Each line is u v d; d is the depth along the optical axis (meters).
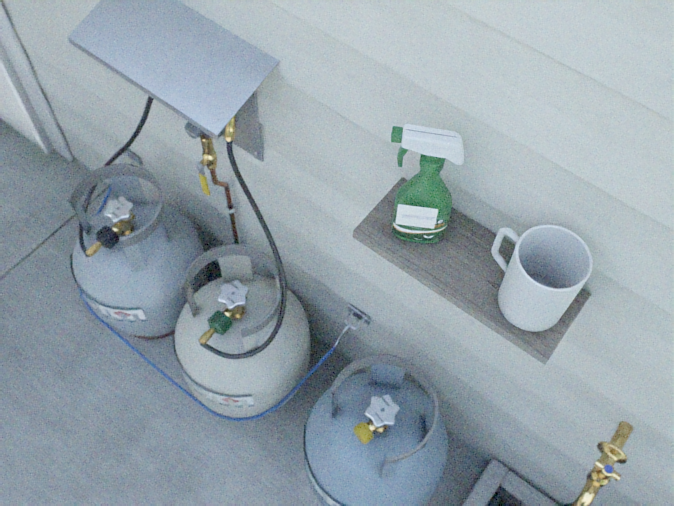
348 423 1.490
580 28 0.773
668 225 0.881
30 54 1.869
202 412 1.838
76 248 1.752
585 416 1.341
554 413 1.418
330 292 1.706
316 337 1.954
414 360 1.670
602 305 1.084
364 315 1.655
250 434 1.812
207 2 1.188
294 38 1.108
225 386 1.591
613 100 0.813
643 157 0.842
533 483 1.720
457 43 0.903
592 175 0.905
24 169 2.213
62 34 1.636
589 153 0.886
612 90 0.805
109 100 1.731
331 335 1.892
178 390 1.866
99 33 1.229
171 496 1.729
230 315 1.549
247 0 1.117
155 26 1.220
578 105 0.850
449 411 1.751
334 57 1.078
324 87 1.141
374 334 1.711
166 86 1.176
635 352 1.104
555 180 0.962
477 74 0.917
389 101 1.068
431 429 1.353
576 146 0.892
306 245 1.608
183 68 1.184
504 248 1.107
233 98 1.153
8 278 2.018
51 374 1.877
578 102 0.847
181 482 1.747
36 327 1.944
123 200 1.634
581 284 0.929
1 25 1.800
